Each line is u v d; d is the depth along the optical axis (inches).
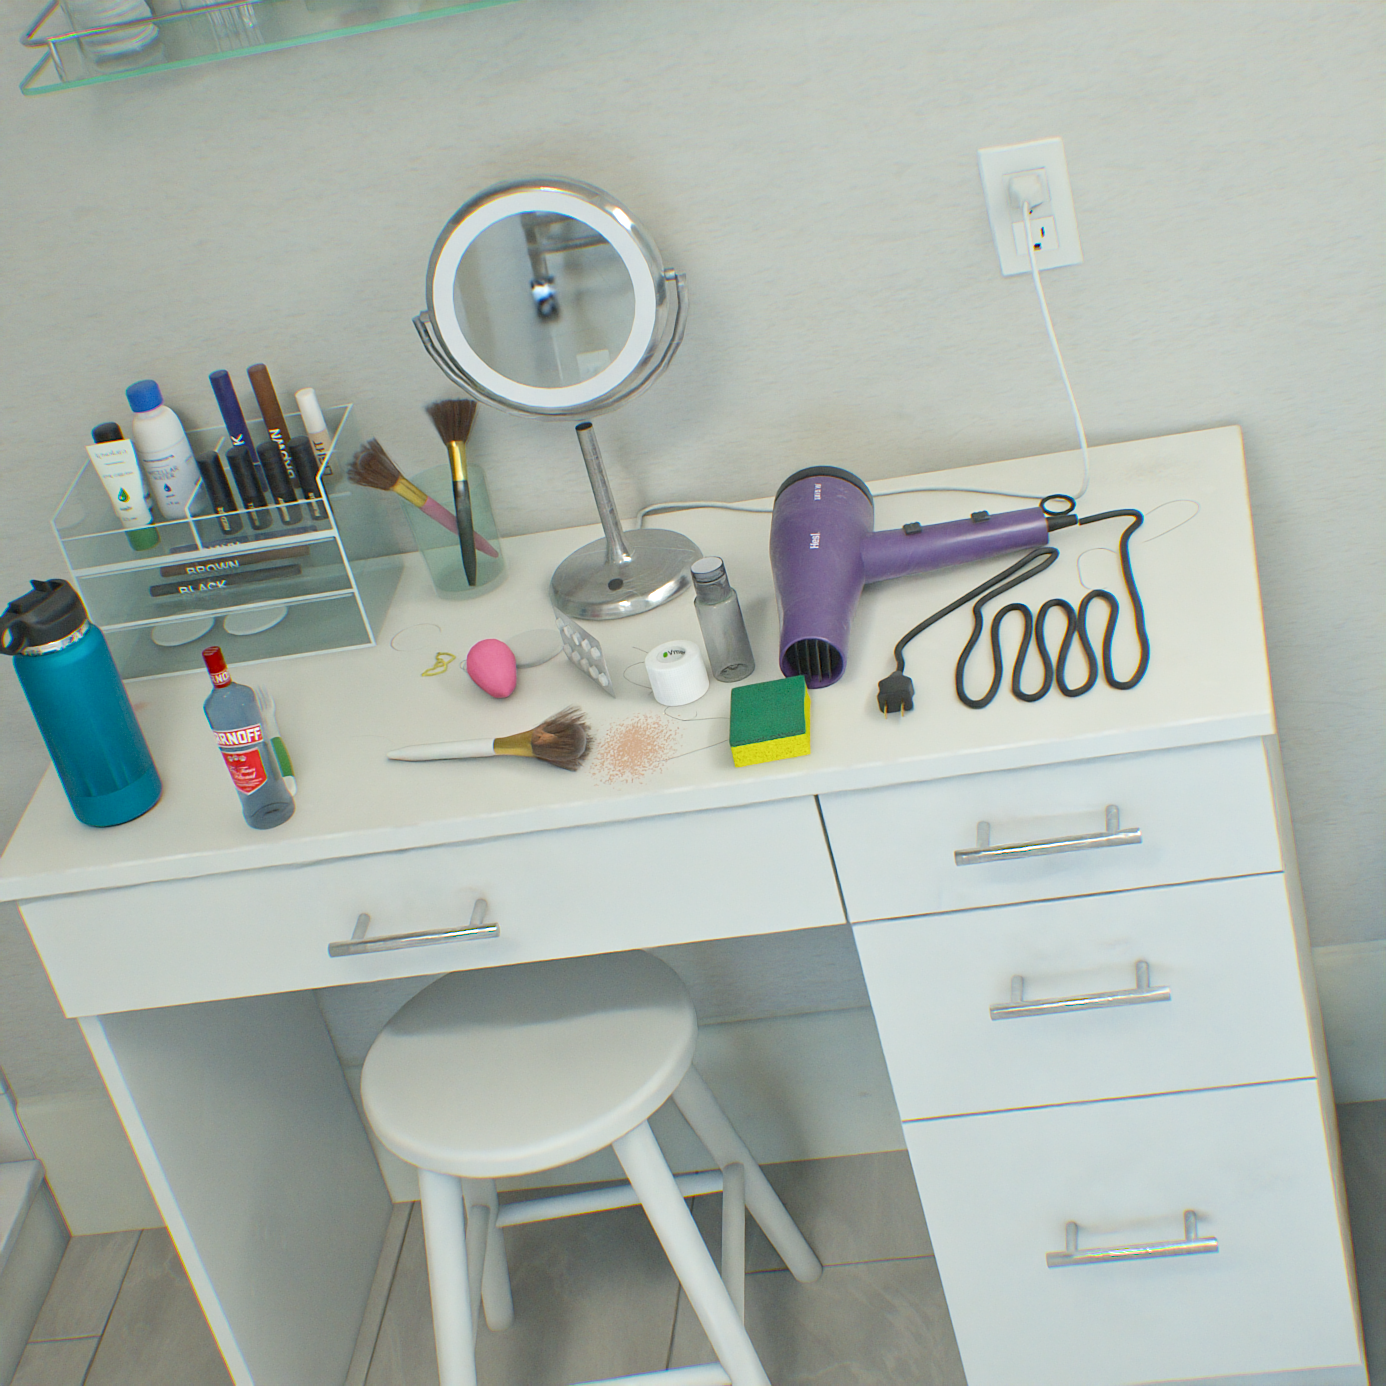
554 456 101.24
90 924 91.59
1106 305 95.94
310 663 97.82
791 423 99.55
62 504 97.48
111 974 92.60
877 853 86.84
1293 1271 93.94
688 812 86.78
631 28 92.59
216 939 91.36
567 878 88.59
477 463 101.72
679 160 94.83
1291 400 97.06
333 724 93.93
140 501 97.01
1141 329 96.27
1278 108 91.71
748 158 94.53
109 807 91.01
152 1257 120.96
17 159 97.36
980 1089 91.28
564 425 100.54
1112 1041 89.69
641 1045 96.16
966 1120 92.02
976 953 88.44
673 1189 95.97
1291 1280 94.16
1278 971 87.58
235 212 97.54
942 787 85.31
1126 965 88.07
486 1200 107.00
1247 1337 95.71
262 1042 108.42
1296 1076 89.65
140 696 98.64
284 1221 108.06
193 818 90.94
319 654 98.22
